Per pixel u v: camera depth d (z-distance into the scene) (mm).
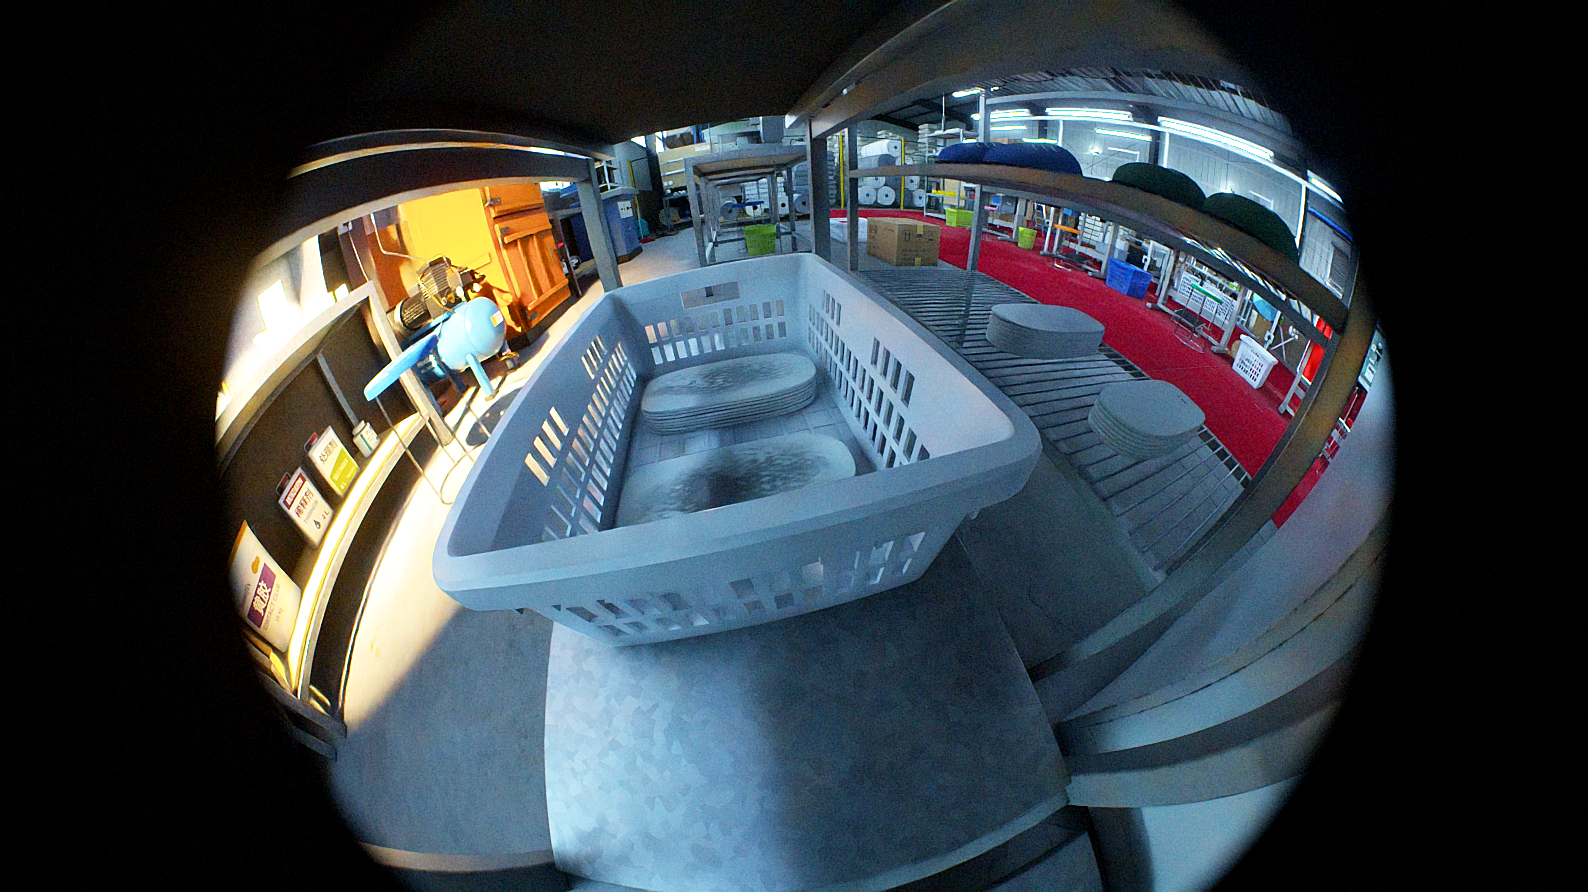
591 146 407
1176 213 108
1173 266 1674
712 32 155
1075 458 307
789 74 301
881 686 253
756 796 187
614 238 3192
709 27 144
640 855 133
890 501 155
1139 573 214
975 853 134
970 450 174
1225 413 827
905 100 247
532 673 402
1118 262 2097
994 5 65
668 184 5586
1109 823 153
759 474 388
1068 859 92
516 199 1219
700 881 123
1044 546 547
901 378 320
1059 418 821
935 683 249
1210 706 101
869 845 151
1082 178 177
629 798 173
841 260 2215
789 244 2885
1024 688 230
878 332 346
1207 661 128
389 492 743
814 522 150
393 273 791
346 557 479
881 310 333
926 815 164
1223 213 89
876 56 196
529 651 431
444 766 209
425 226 831
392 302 840
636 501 367
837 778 197
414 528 618
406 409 1050
